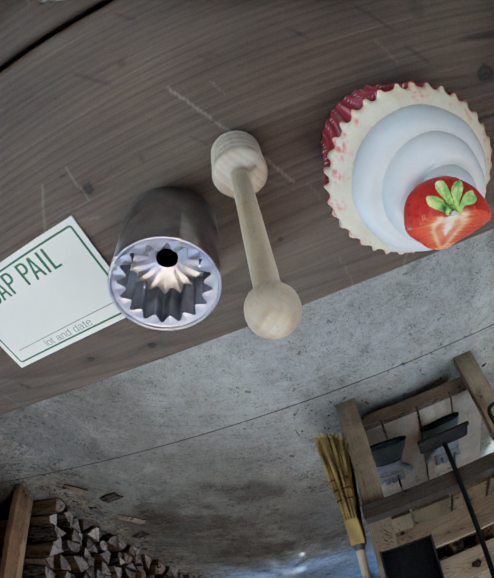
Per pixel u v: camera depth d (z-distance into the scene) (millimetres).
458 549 1096
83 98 159
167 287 186
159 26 146
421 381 1385
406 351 1292
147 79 158
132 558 1945
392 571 854
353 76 163
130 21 143
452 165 128
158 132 172
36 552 1461
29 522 1587
